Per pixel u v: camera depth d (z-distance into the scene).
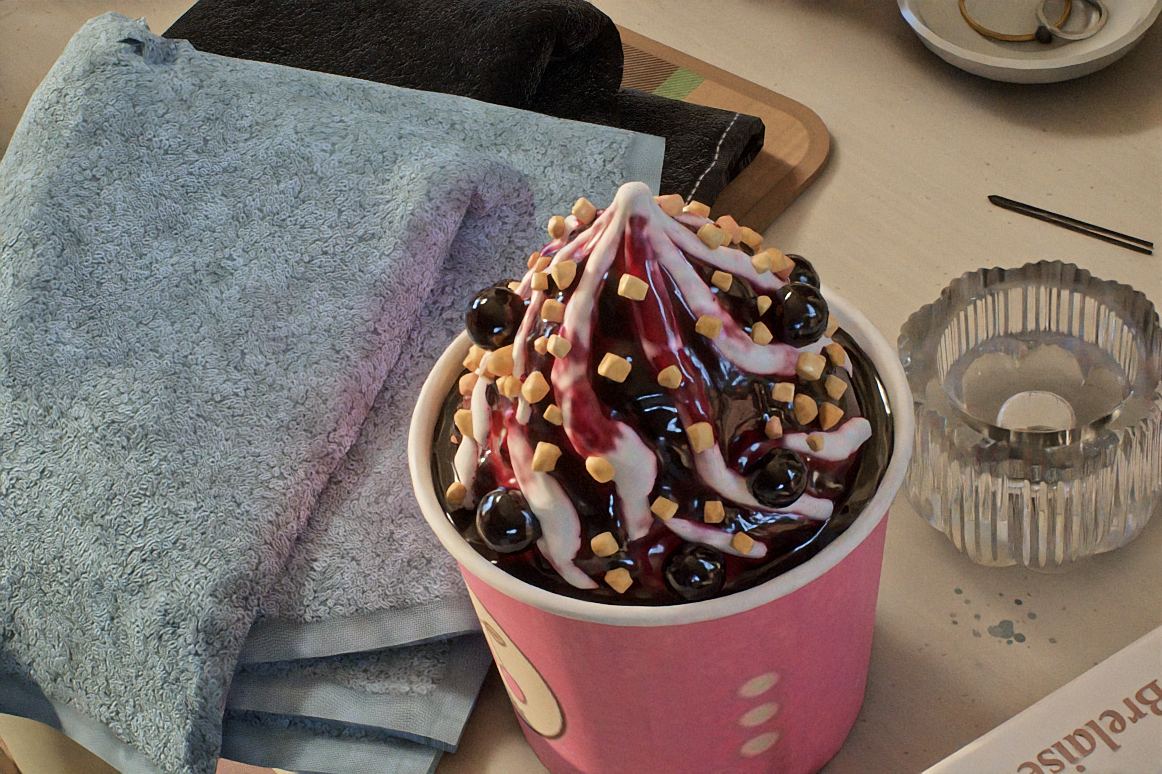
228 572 0.687
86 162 0.732
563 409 0.588
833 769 0.669
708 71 0.841
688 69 0.843
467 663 0.690
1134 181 0.797
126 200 0.728
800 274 0.632
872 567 0.629
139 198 0.728
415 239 0.706
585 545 0.598
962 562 0.709
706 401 0.585
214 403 0.703
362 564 0.690
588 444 0.587
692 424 0.583
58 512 0.708
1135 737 0.568
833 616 0.620
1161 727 0.570
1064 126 0.816
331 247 0.713
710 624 0.598
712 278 0.587
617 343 0.583
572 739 0.647
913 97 0.831
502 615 0.621
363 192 0.714
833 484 0.608
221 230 0.722
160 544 0.694
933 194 0.801
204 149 0.729
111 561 0.699
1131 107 0.819
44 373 0.716
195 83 0.738
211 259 0.719
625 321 0.582
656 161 0.756
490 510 0.599
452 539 0.609
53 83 0.747
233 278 0.715
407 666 0.687
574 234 0.598
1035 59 0.825
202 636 0.686
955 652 0.689
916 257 0.785
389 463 0.701
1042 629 0.691
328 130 0.724
